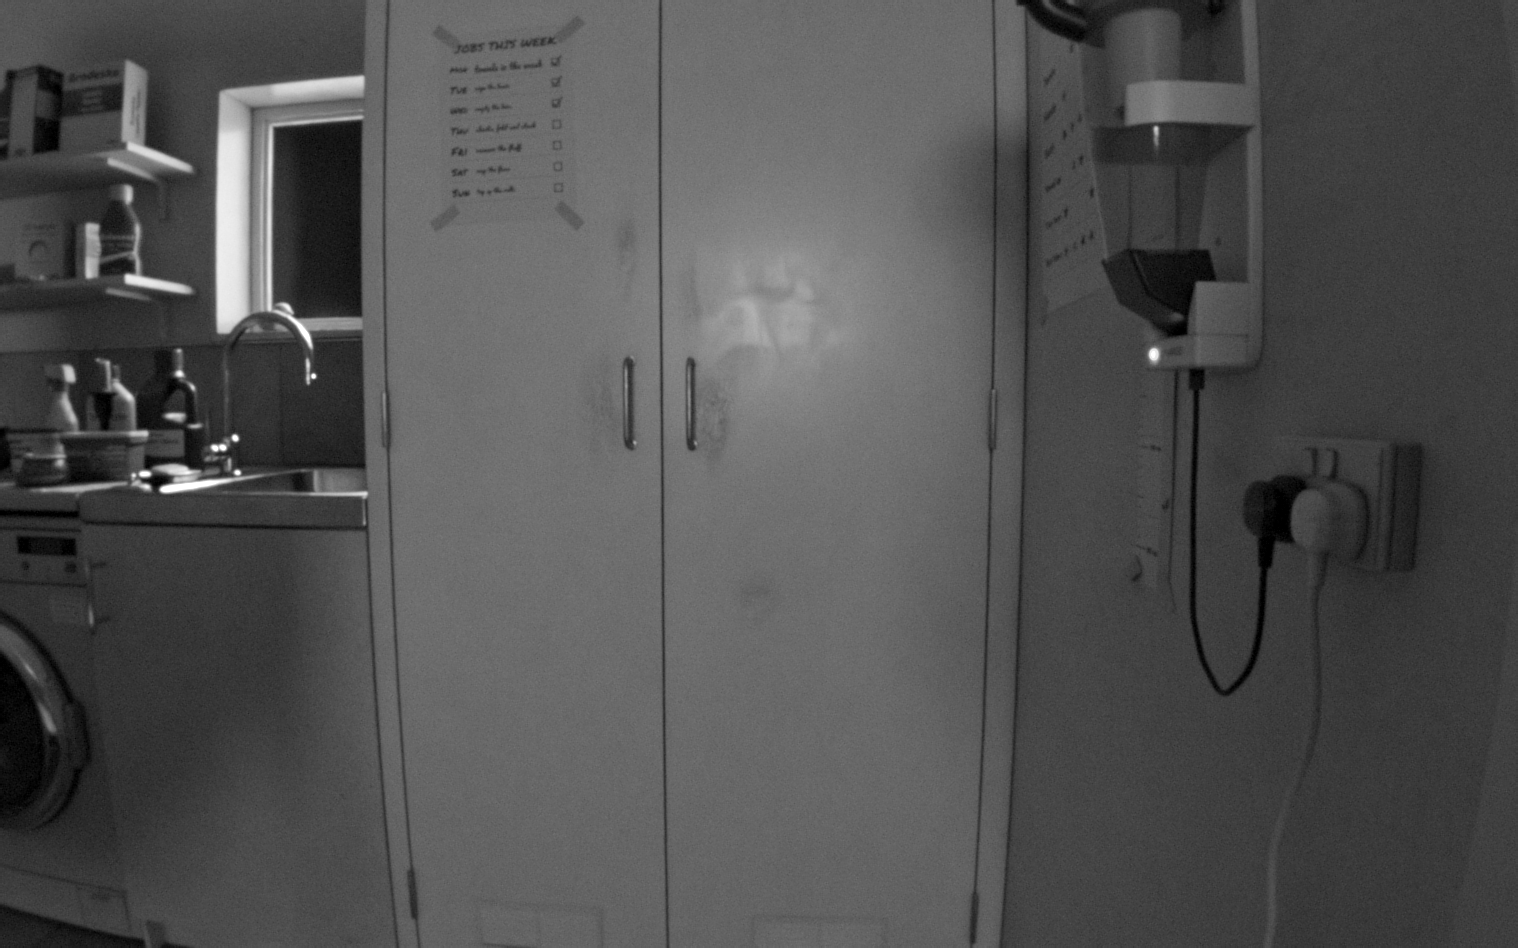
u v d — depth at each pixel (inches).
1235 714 24.00
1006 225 46.57
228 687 51.53
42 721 52.12
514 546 49.76
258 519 50.41
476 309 48.77
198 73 74.11
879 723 49.37
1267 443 22.61
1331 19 18.60
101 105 68.11
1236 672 24.06
